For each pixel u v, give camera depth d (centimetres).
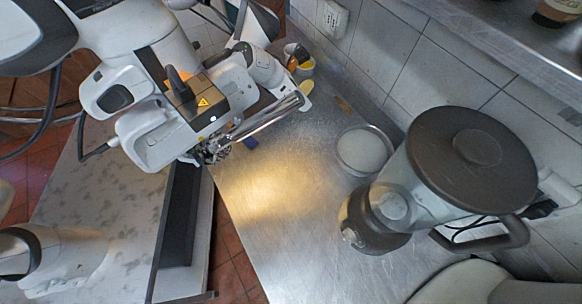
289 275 55.9
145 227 74.9
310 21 87.0
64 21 18.1
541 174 40.5
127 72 21.9
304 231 61.2
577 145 37.3
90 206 78.0
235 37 60.2
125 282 66.9
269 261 57.4
